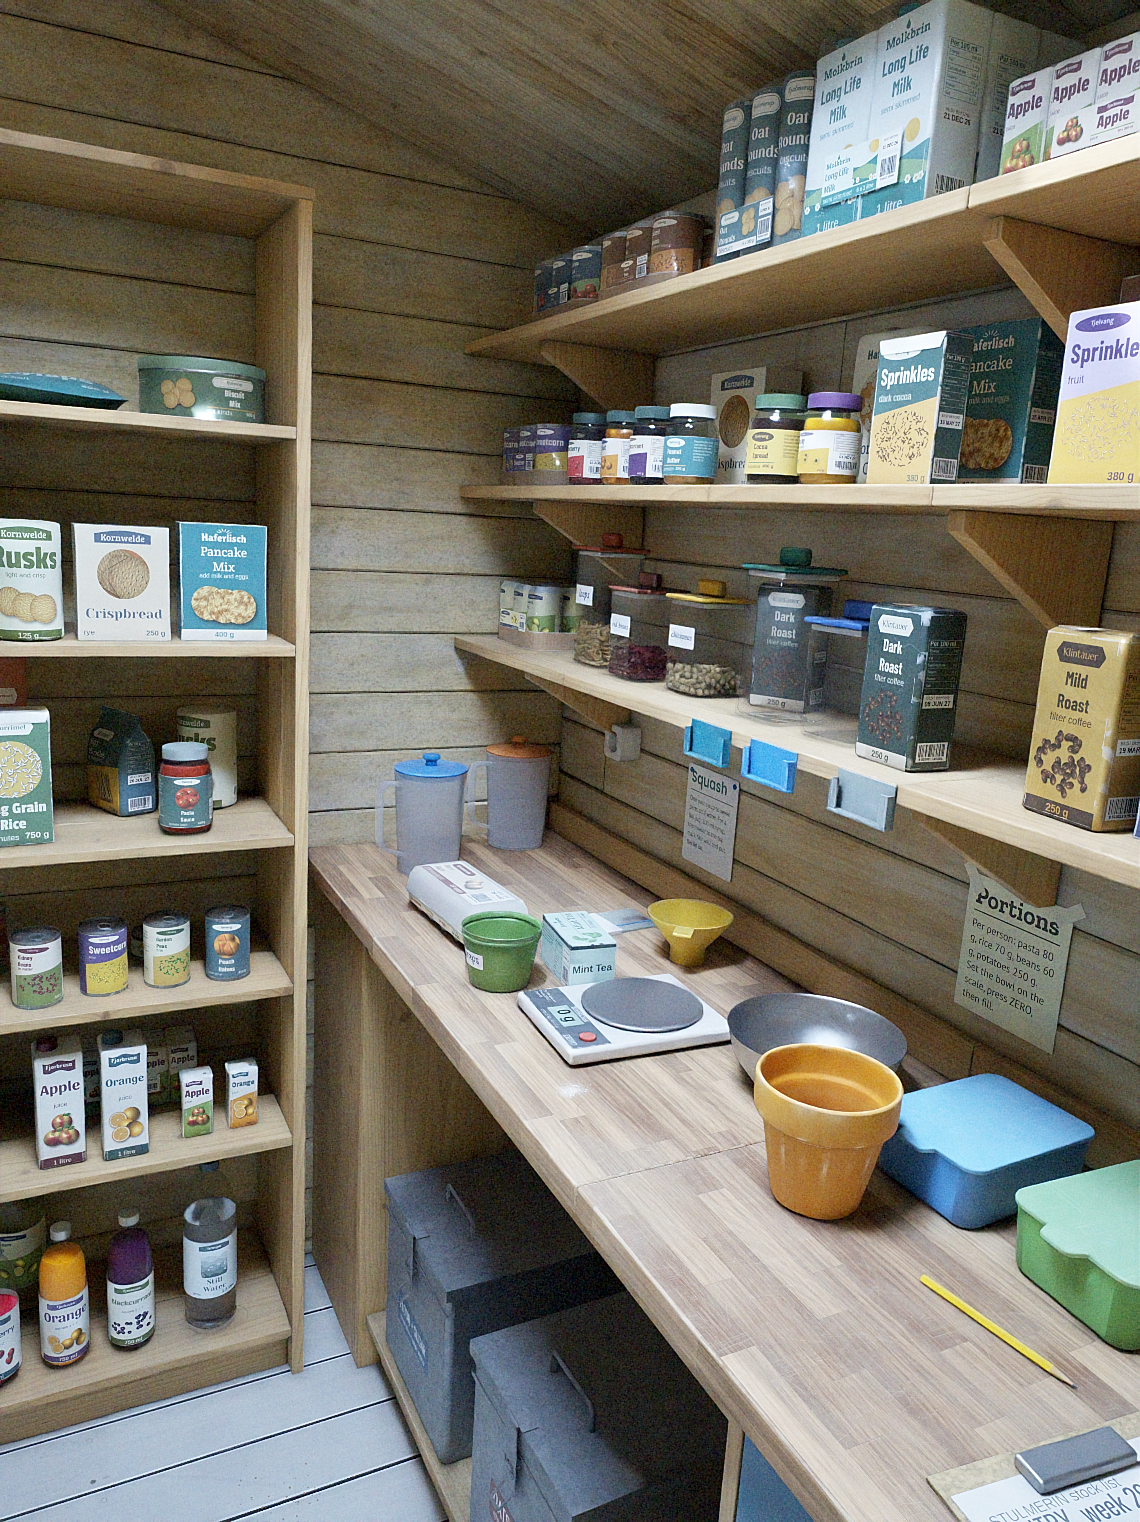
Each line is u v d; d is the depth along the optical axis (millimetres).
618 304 1557
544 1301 1731
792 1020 1410
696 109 1562
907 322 1407
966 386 1125
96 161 1491
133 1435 1868
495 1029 1432
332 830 2170
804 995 1414
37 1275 1962
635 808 2096
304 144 1889
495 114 1759
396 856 2123
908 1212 1094
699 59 1434
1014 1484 778
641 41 1435
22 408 1507
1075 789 971
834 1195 1059
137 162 1507
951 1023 1390
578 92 1612
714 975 1647
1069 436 978
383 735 2176
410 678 2176
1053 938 1243
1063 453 984
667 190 1835
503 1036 1414
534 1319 1592
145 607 1674
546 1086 1295
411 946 1688
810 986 1604
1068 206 967
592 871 2104
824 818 1593
